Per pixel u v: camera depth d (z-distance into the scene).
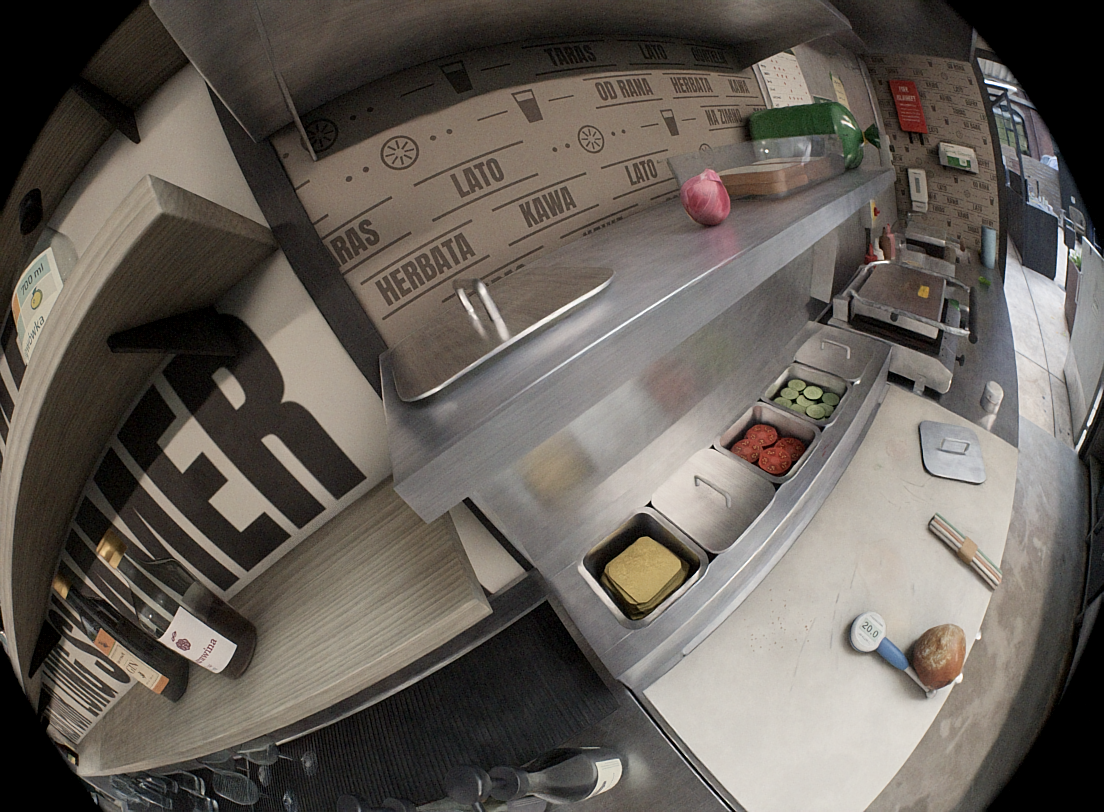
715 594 0.407
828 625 0.356
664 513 0.537
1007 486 0.244
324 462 0.368
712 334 0.529
